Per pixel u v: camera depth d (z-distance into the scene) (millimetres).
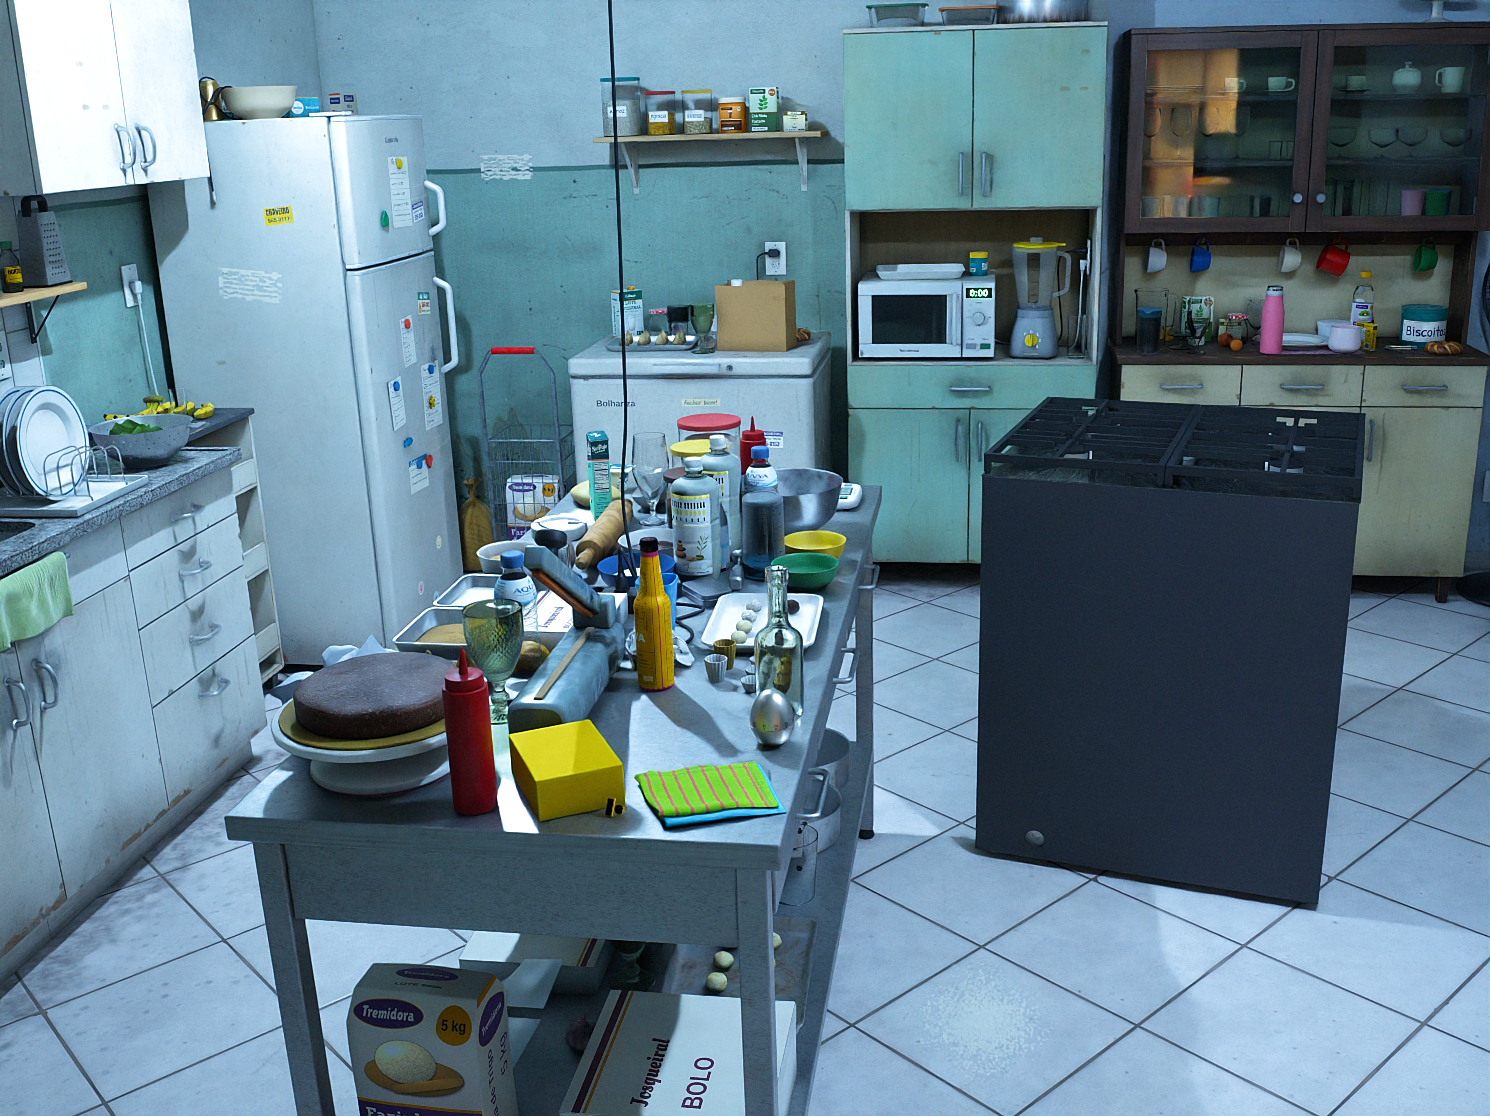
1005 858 3308
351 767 1822
